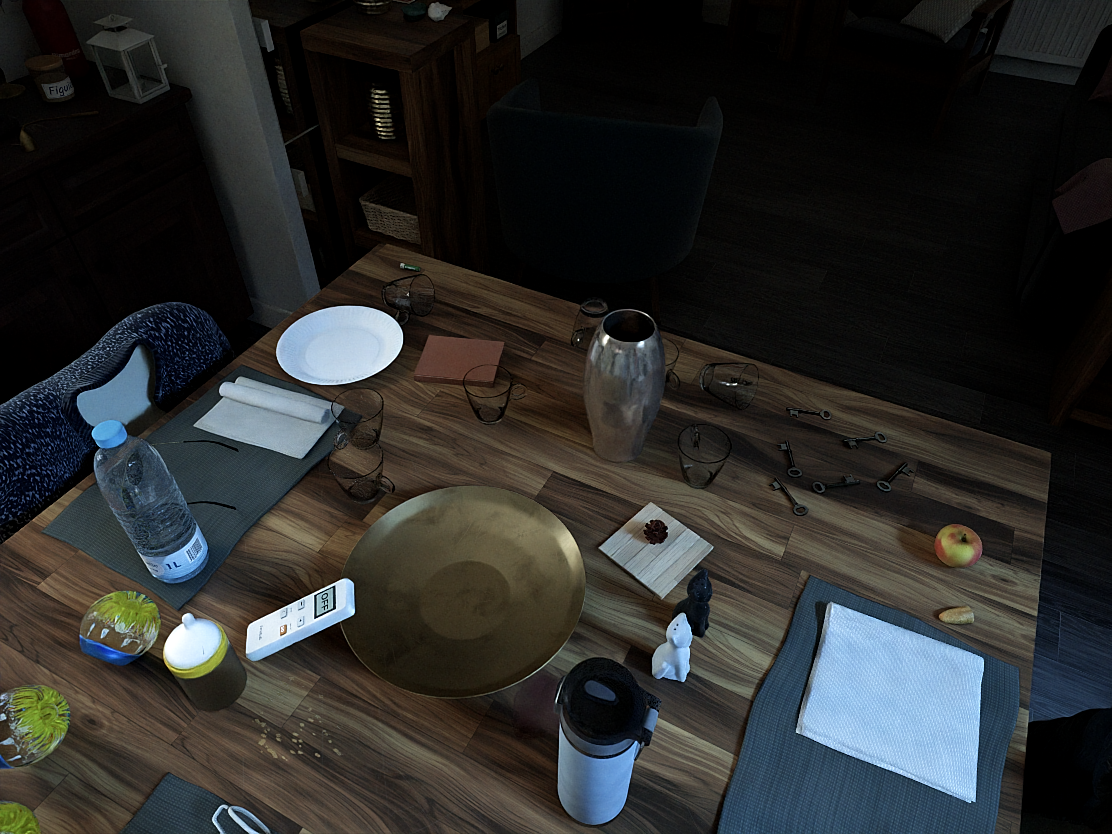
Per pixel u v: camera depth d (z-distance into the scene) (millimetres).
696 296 2889
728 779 931
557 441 1316
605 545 1158
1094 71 3267
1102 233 2423
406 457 1287
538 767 938
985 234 3209
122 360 1348
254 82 2069
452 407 1371
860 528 1195
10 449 1213
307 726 970
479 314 1560
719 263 3044
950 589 1121
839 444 1319
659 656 1000
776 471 1275
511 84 3921
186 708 985
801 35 4633
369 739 959
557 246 2528
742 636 1063
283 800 909
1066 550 2101
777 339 2717
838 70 4405
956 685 1009
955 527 1130
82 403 1341
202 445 1298
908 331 2756
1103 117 2943
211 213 2335
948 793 920
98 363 1352
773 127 3891
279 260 2481
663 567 1132
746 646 1053
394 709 986
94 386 1306
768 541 1176
